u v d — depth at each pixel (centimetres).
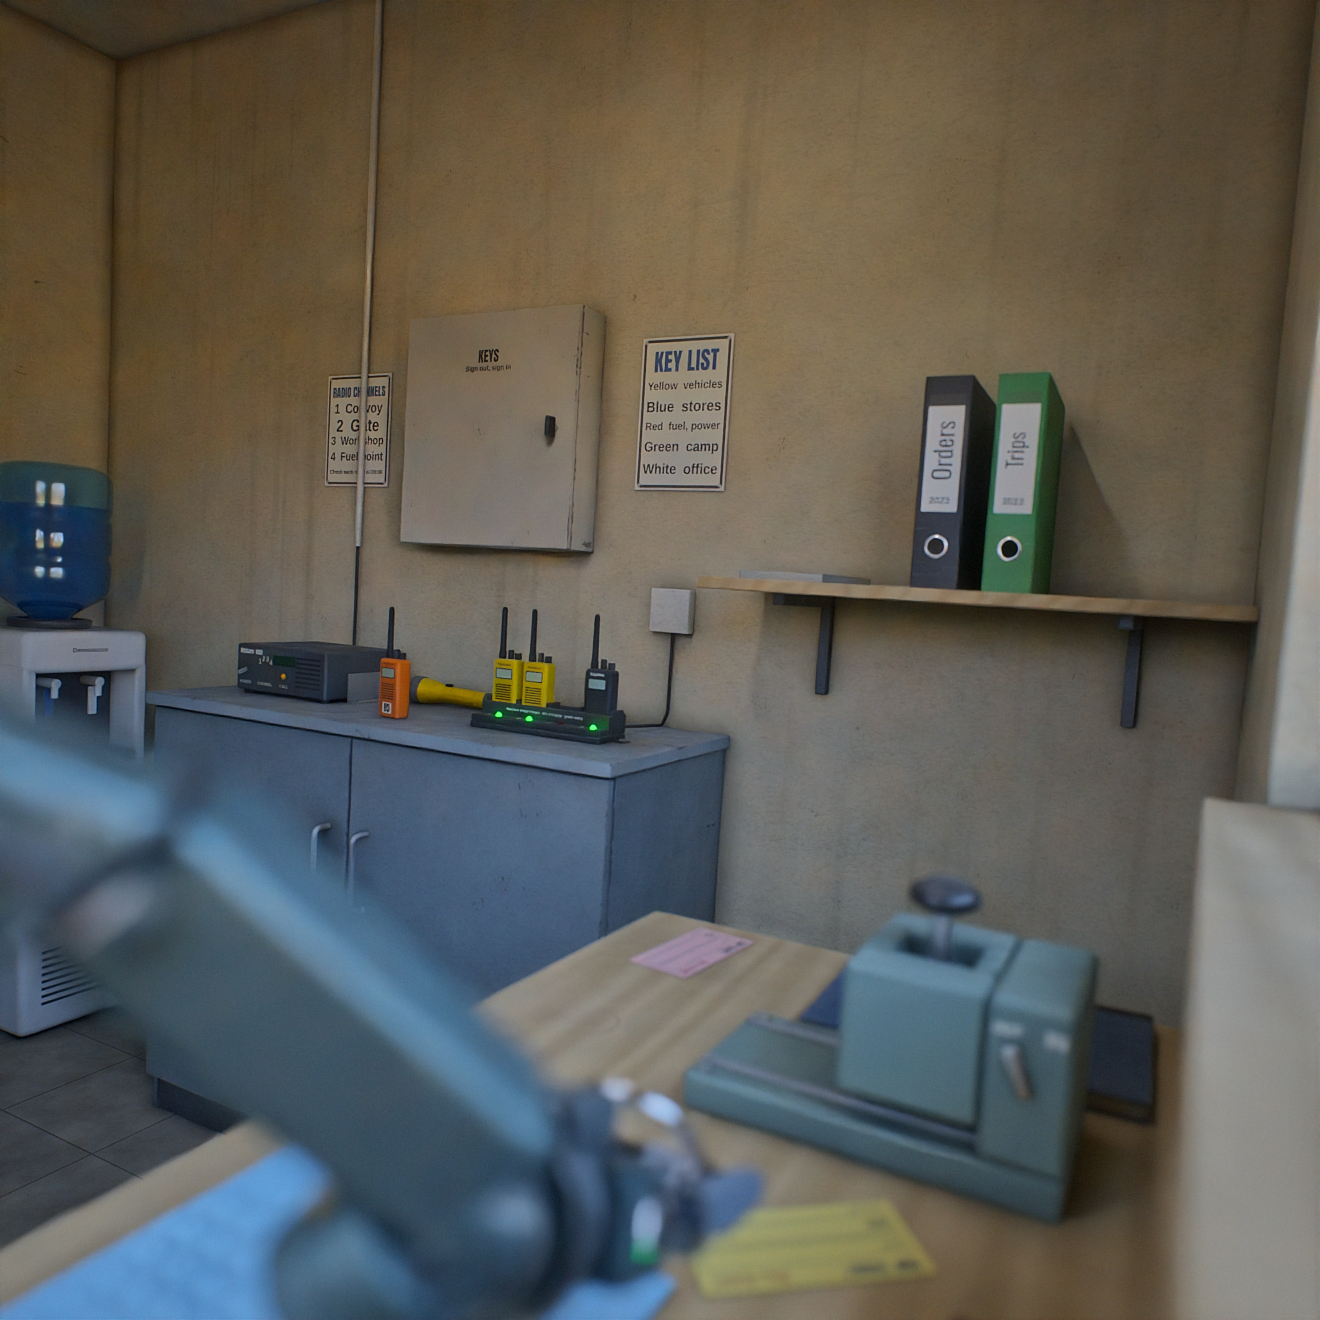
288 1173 69.5
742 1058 85.5
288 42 247.5
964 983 72.7
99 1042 247.3
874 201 183.0
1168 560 163.3
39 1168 195.4
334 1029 23.8
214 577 266.7
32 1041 245.7
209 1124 212.6
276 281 252.3
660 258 203.2
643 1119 80.5
